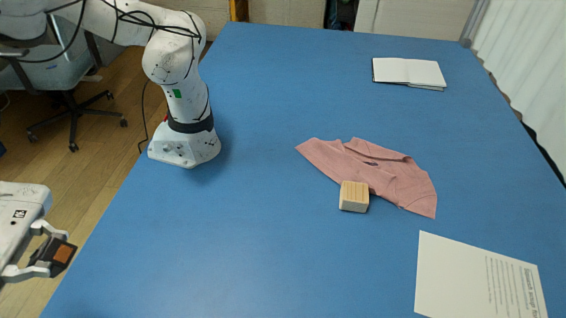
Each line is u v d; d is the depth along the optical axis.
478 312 0.659
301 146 1.013
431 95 1.265
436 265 0.734
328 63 1.423
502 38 1.350
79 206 1.658
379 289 0.690
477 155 1.017
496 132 1.108
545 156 1.135
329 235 0.784
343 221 0.815
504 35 1.339
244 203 0.845
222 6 2.766
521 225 0.825
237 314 0.642
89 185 1.763
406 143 1.046
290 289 0.683
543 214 0.854
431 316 0.651
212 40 3.002
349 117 1.137
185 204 0.835
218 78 1.296
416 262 0.739
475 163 0.989
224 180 0.901
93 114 2.075
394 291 0.688
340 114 1.148
